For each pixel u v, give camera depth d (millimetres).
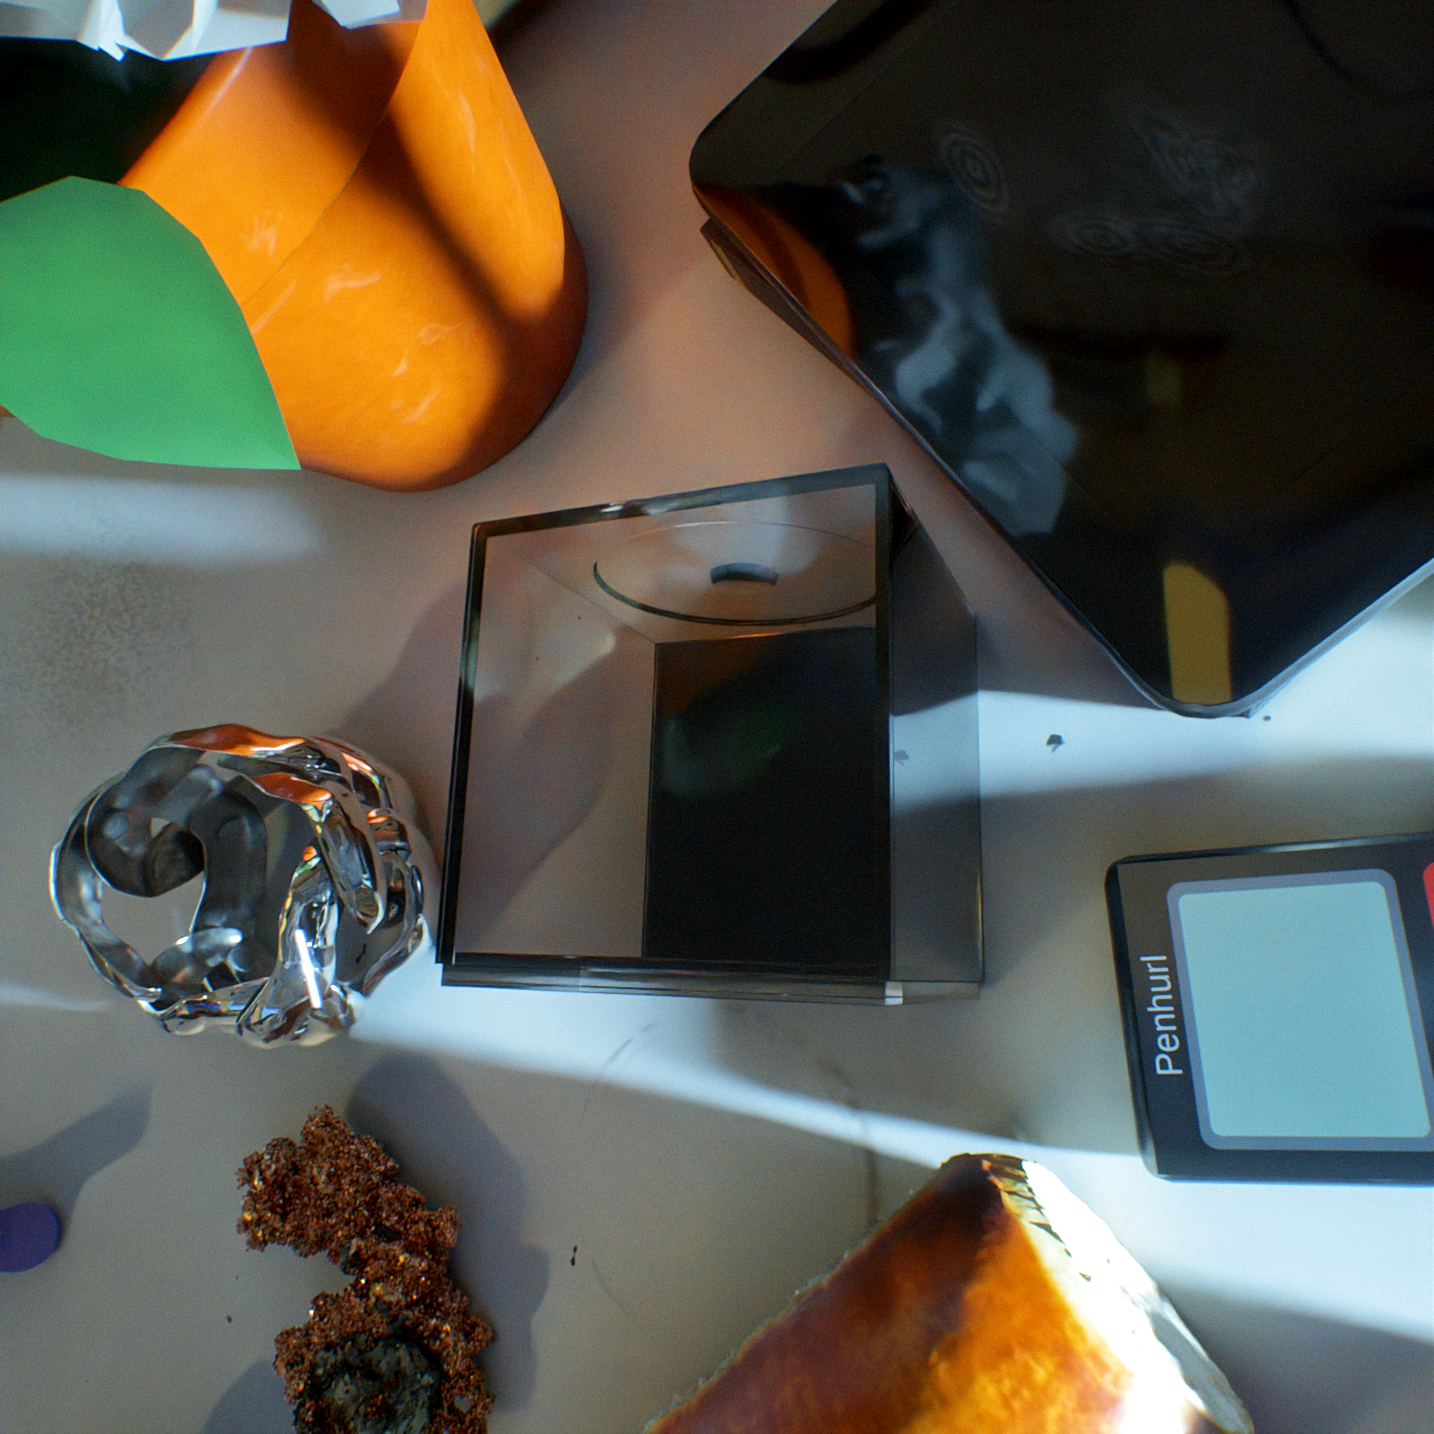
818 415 265
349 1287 241
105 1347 287
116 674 341
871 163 241
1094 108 223
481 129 228
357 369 234
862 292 235
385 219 210
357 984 263
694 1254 232
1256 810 209
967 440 218
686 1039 243
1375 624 208
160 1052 301
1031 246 222
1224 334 203
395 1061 271
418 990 273
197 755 263
